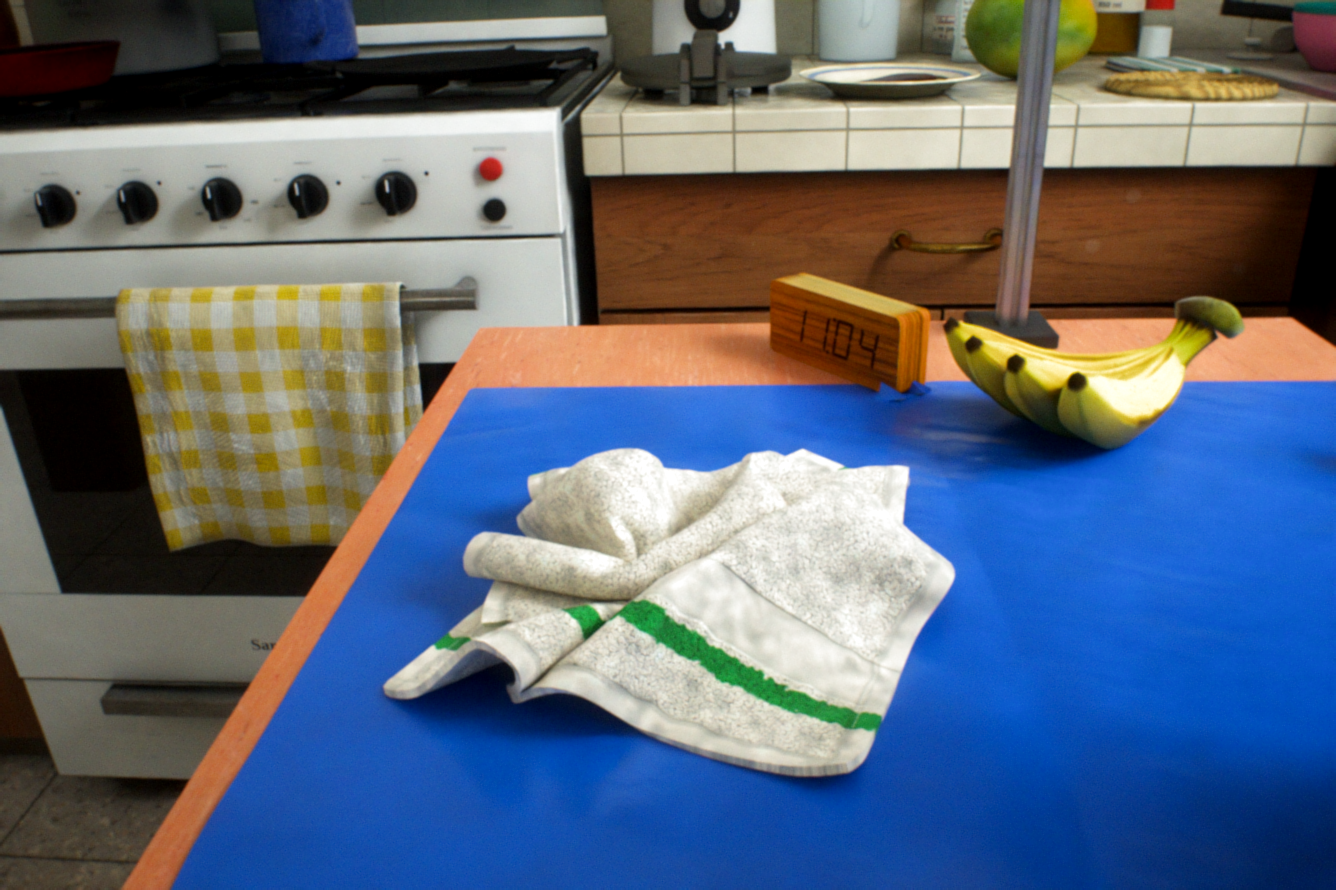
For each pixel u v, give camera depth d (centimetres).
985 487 58.5
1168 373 63.7
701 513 52.2
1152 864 34.1
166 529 111.8
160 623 127.4
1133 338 80.1
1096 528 54.2
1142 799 36.6
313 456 109.3
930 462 61.8
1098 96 104.3
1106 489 58.1
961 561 51.7
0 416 116.3
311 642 47.6
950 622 46.9
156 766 138.3
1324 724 40.0
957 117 100.1
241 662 129.3
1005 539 53.3
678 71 104.6
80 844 136.9
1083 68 128.2
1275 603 47.5
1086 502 56.8
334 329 101.8
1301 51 122.2
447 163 101.5
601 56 147.3
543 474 55.1
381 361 103.0
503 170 101.5
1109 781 37.6
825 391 72.2
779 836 35.9
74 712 135.1
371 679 44.9
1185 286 108.3
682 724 40.9
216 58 136.9
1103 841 35.2
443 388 75.4
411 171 102.0
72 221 106.0
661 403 71.3
